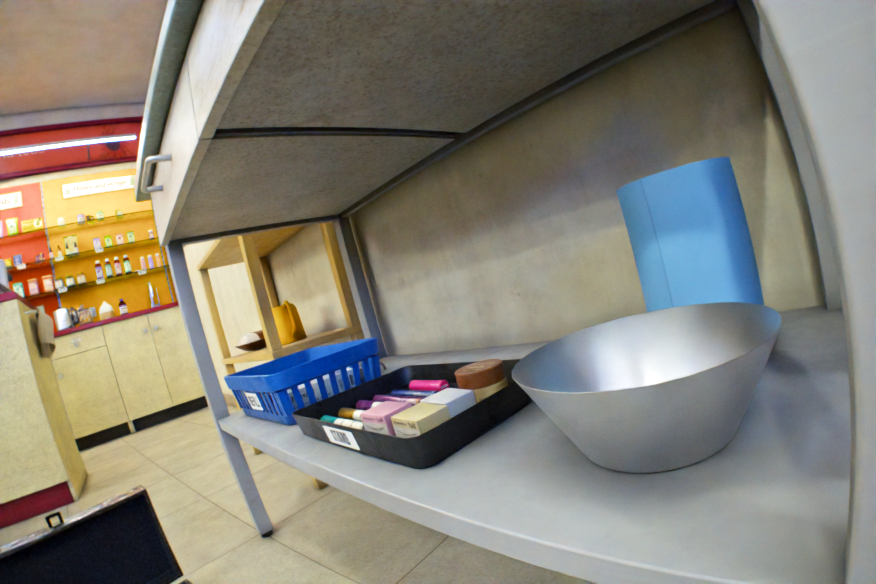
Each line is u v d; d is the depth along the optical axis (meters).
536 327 0.798
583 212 0.672
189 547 0.854
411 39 0.386
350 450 0.455
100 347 2.650
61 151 2.856
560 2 0.368
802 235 0.438
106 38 2.381
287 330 1.264
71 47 2.276
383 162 0.773
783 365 0.311
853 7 0.070
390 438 0.366
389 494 0.326
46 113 2.776
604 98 0.592
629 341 0.365
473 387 0.463
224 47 0.331
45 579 0.433
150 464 1.717
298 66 0.376
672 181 0.358
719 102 0.473
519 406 0.435
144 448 2.103
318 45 0.351
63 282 2.750
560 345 0.369
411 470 0.360
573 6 0.379
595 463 0.279
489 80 0.531
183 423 2.651
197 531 0.938
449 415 0.395
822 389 0.245
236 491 1.183
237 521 0.965
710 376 0.189
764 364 0.208
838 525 0.131
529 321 0.807
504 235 0.803
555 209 0.709
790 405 0.246
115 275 3.113
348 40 0.358
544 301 0.771
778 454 0.202
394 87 0.484
